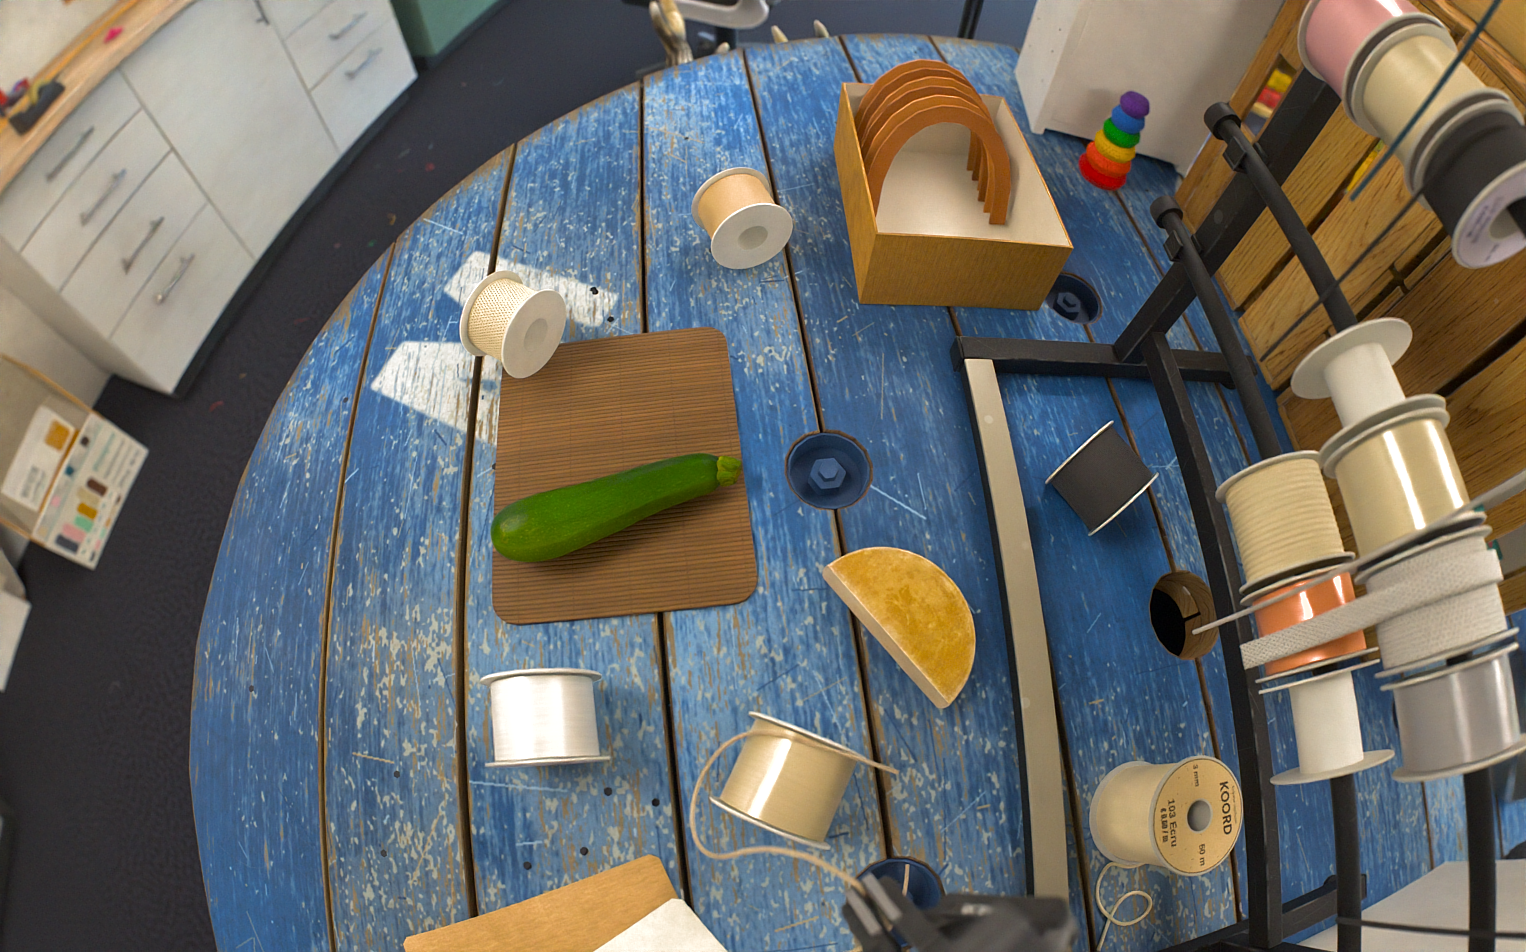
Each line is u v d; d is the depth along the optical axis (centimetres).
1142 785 38.1
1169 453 55.8
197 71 108.1
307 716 44.4
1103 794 42.5
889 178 69.5
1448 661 19.6
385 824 41.3
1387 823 39.4
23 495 100.0
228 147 128.9
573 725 39.3
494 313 51.3
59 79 79.9
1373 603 22.8
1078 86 67.6
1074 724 45.6
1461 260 18.0
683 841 44.5
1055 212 55.6
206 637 46.5
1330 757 26.3
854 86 63.5
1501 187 13.7
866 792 43.8
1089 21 58.9
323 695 45.6
